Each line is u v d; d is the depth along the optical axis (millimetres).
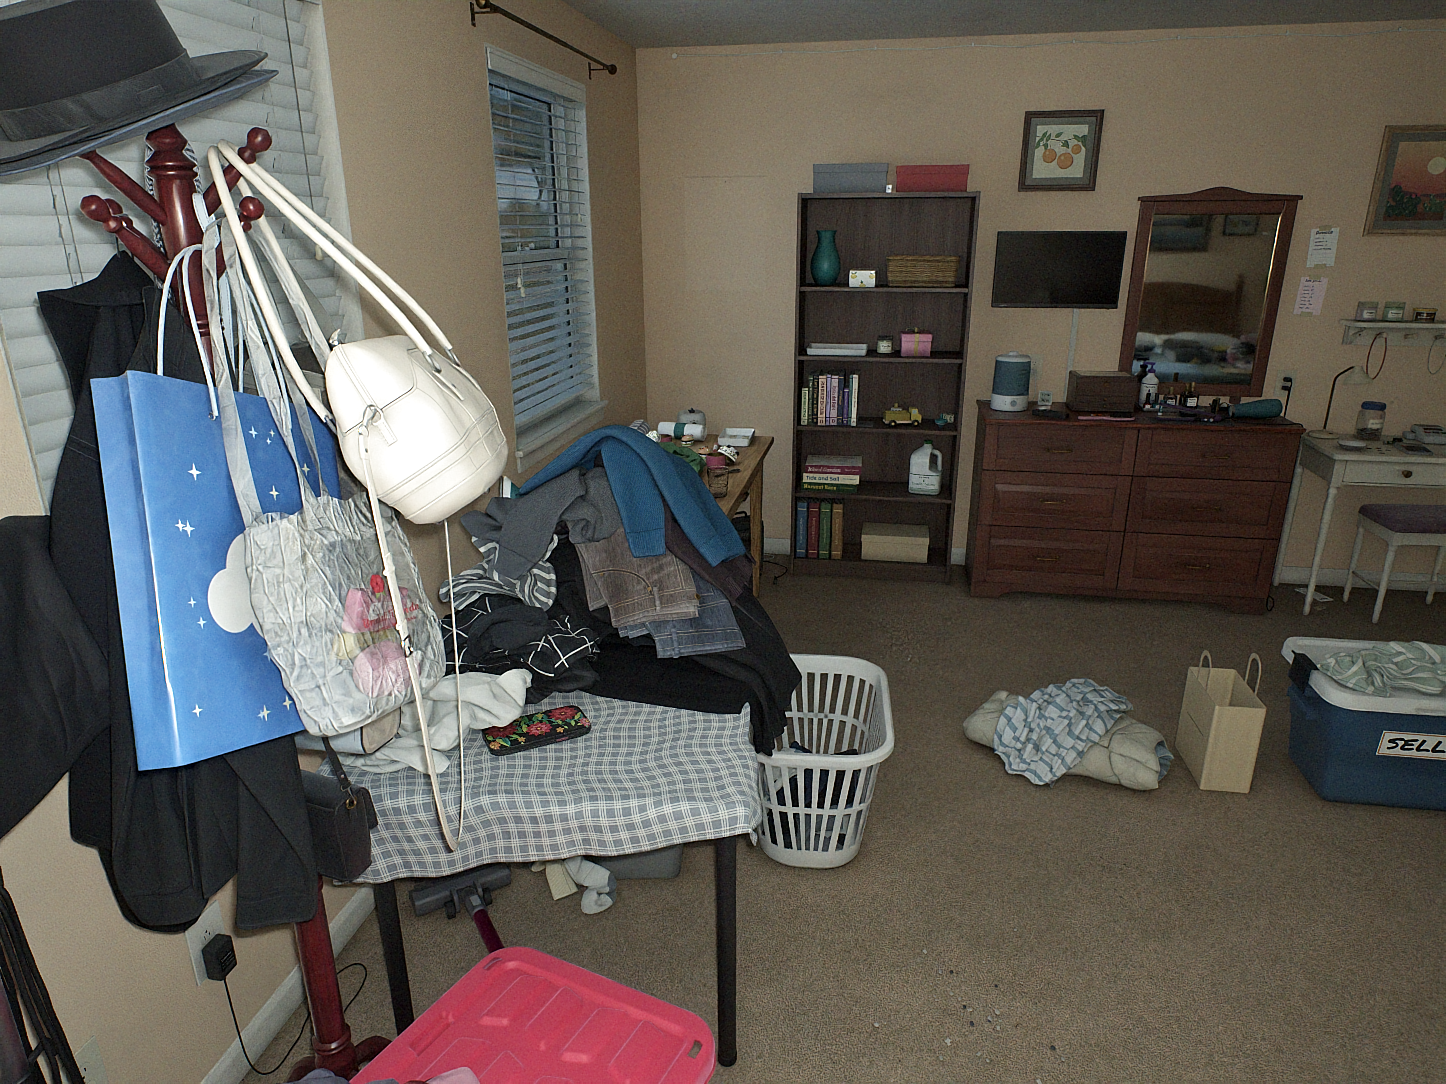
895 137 4214
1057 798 2846
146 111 910
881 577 4595
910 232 4307
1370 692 2643
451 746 1725
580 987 1685
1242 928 2320
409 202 2404
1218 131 3982
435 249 2551
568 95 3453
